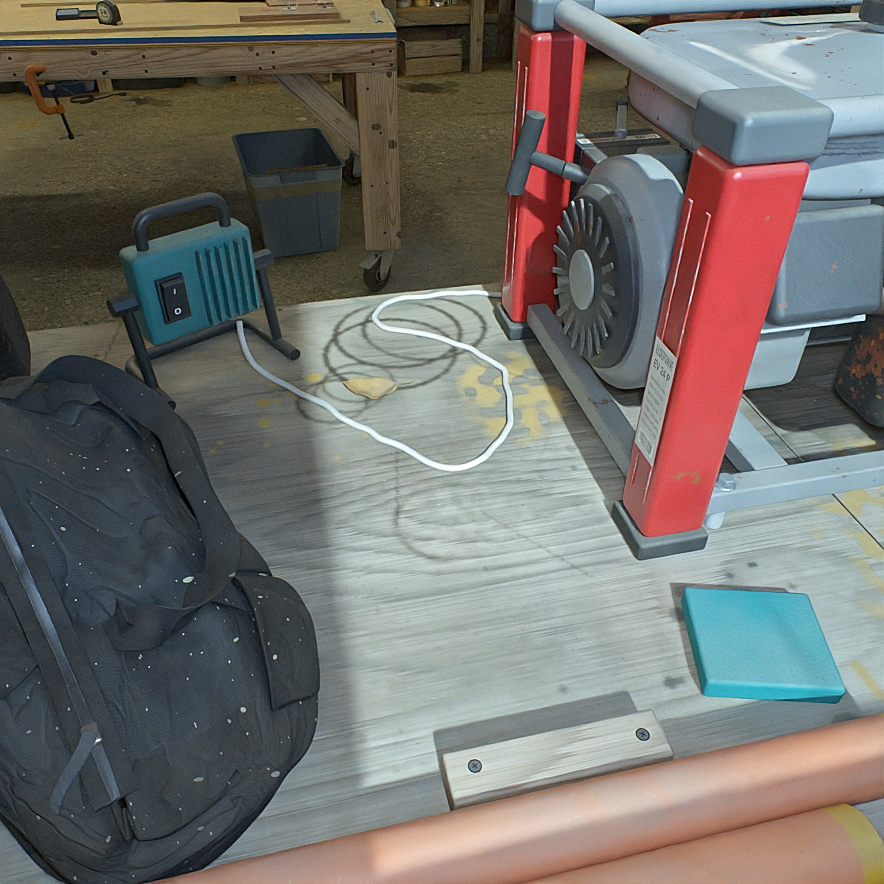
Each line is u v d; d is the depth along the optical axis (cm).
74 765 48.3
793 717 61.3
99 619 55.8
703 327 58.6
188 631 58.2
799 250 63.9
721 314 58.2
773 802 51.7
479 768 54.3
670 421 64.4
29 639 52.4
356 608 69.2
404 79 579.2
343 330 106.1
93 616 55.8
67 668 52.1
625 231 71.8
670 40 76.1
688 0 84.9
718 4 85.9
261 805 53.2
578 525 77.4
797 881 47.5
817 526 77.6
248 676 58.1
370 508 79.1
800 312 65.1
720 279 56.2
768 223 54.3
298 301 317.8
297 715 58.5
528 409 92.4
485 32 621.7
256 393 94.5
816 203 66.8
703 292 57.0
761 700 62.4
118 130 482.1
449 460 85.0
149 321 88.8
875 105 52.9
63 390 65.8
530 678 63.7
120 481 61.4
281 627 61.9
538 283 100.0
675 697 62.5
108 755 50.0
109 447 63.8
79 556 56.0
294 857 48.1
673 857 48.3
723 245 54.6
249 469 83.6
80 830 48.7
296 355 100.0
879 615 69.1
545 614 68.8
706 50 72.9
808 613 66.5
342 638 66.7
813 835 49.2
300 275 335.5
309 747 58.9
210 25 265.8
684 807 50.8
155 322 89.1
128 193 404.4
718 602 67.3
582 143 91.7
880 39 70.3
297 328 106.4
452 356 101.3
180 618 58.5
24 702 52.1
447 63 591.8
